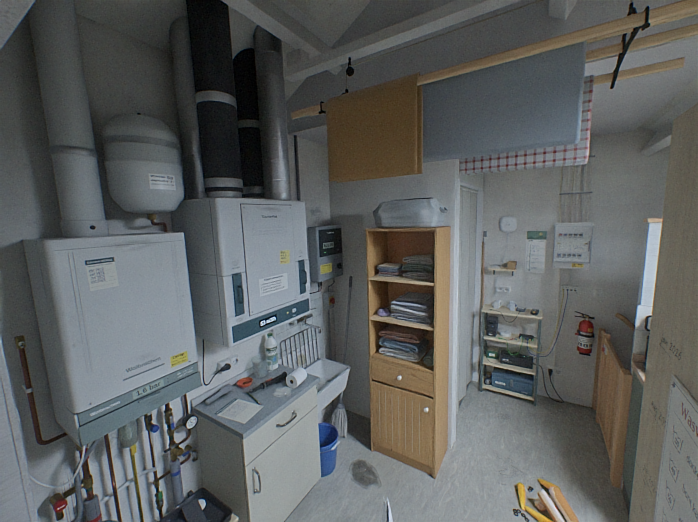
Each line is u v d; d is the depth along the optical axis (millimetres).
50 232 1155
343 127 1238
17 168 1075
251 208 1458
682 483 401
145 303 1204
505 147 1058
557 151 1199
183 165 1488
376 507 1904
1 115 1037
